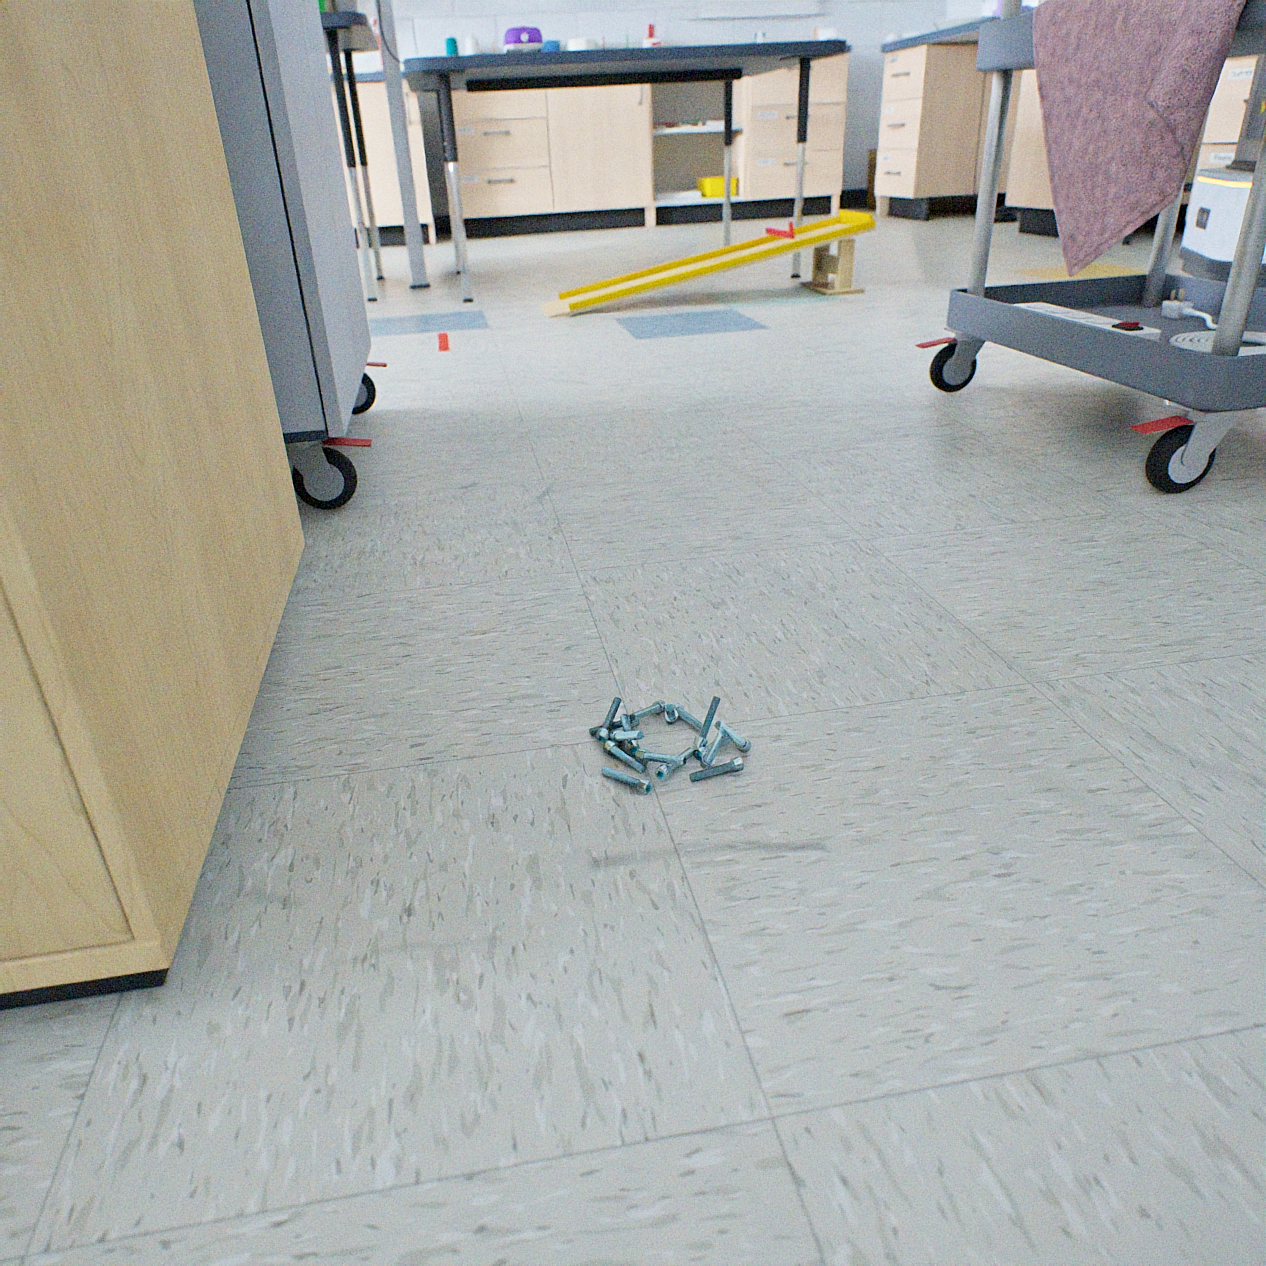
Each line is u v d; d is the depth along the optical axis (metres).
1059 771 0.613
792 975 0.474
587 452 1.312
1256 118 2.056
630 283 2.542
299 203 0.958
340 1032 0.457
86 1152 0.407
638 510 1.093
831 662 0.755
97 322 0.450
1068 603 0.827
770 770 0.630
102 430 0.440
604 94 4.502
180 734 0.498
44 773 0.392
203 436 0.611
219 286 0.704
